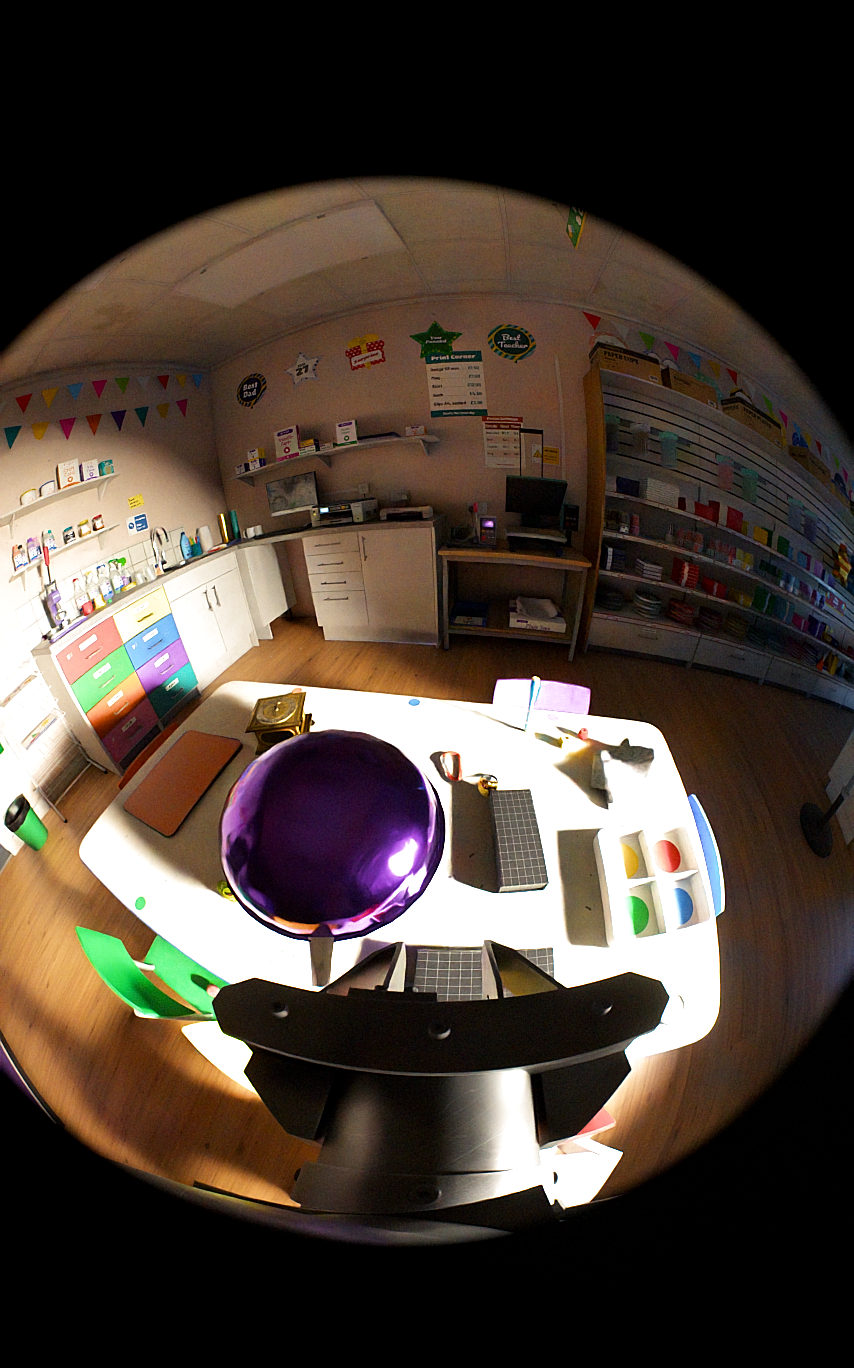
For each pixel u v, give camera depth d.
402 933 0.418
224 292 0.570
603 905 0.390
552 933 0.382
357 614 2.390
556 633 2.064
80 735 1.482
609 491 1.532
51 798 1.334
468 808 0.591
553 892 0.436
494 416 1.674
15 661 1.037
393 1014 0.054
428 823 0.407
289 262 0.457
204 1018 0.414
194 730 0.840
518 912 0.421
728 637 1.675
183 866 0.509
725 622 1.714
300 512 2.538
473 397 1.615
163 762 0.739
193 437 1.919
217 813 0.615
